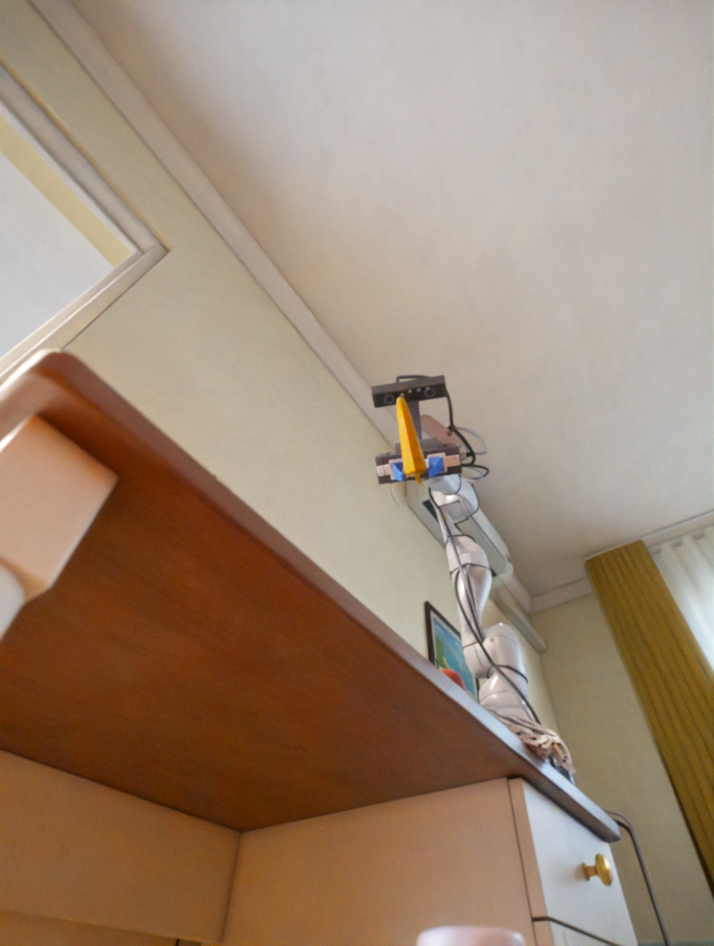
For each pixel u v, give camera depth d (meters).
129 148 1.546
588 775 2.584
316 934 0.620
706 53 1.526
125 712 0.503
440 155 1.713
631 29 1.493
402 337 2.156
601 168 1.730
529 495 2.760
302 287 2.020
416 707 0.485
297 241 1.904
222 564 0.344
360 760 0.578
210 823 0.748
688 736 2.190
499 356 2.208
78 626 0.399
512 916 0.515
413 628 1.791
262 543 0.333
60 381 0.251
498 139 1.680
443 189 1.781
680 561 2.829
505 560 2.645
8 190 1.805
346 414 2.136
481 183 1.766
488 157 1.714
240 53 1.544
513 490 2.738
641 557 2.855
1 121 1.310
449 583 2.324
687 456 2.562
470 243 1.899
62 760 0.594
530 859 0.539
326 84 1.591
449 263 1.949
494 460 2.600
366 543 1.764
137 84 1.598
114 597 0.372
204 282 1.583
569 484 2.702
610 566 2.926
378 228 1.869
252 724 0.517
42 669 0.447
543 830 0.584
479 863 0.563
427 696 0.469
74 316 1.078
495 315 2.084
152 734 0.539
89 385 0.264
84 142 1.354
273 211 1.837
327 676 0.447
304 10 1.477
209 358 1.419
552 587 3.308
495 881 0.543
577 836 0.676
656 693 2.366
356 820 0.684
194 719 0.512
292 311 2.030
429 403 2.375
